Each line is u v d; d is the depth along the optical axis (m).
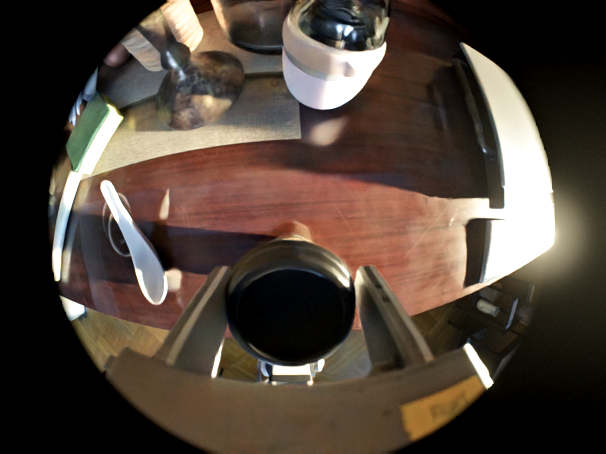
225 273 0.084
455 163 0.187
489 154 0.151
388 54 0.176
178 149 0.165
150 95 0.158
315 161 0.176
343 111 0.176
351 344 1.137
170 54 0.095
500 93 0.141
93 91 0.132
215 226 0.172
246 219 0.174
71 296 0.156
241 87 0.163
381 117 0.179
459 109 0.186
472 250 0.194
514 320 0.642
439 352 1.213
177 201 0.169
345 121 0.176
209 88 0.142
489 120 0.151
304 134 0.174
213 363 0.057
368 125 0.178
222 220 0.173
